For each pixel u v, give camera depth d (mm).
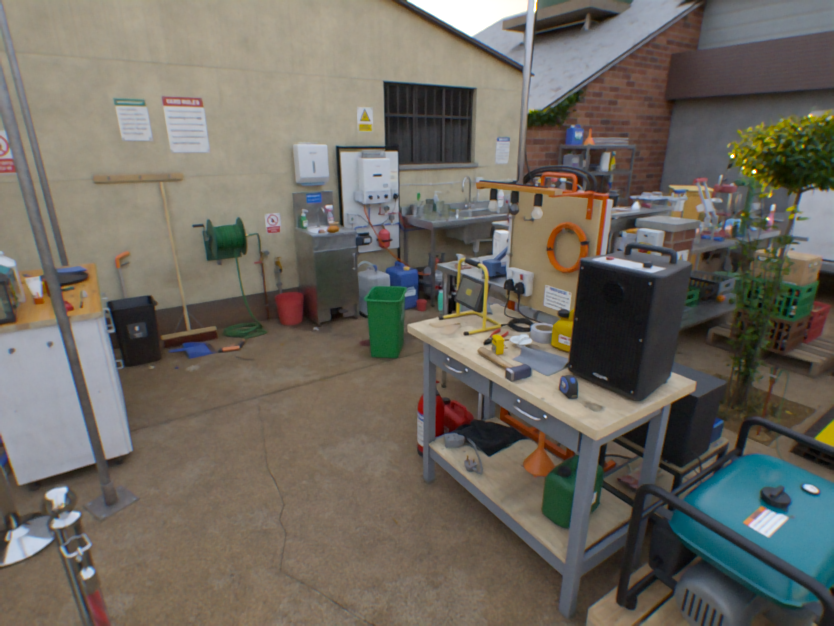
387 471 2576
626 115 6919
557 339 1950
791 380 3569
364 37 4528
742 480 1544
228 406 3204
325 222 4752
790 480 1544
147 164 3852
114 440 2550
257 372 3676
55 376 2320
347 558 2038
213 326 4291
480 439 2425
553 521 1891
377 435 2891
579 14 8408
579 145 6015
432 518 2255
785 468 1602
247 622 1766
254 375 3628
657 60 6959
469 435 2416
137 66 3641
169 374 3641
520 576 1955
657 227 2955
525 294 2293
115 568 1988
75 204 3667
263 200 4432
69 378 2355
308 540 2130
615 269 1518
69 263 3749
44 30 3303
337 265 4467
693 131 7304
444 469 2339
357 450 2750
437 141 5397
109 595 1870
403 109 5058
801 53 5850
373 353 3919
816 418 3078
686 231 2967
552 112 6001
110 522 2228
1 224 3461
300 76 4309
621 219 3036
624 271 1495
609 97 6617
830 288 5818
